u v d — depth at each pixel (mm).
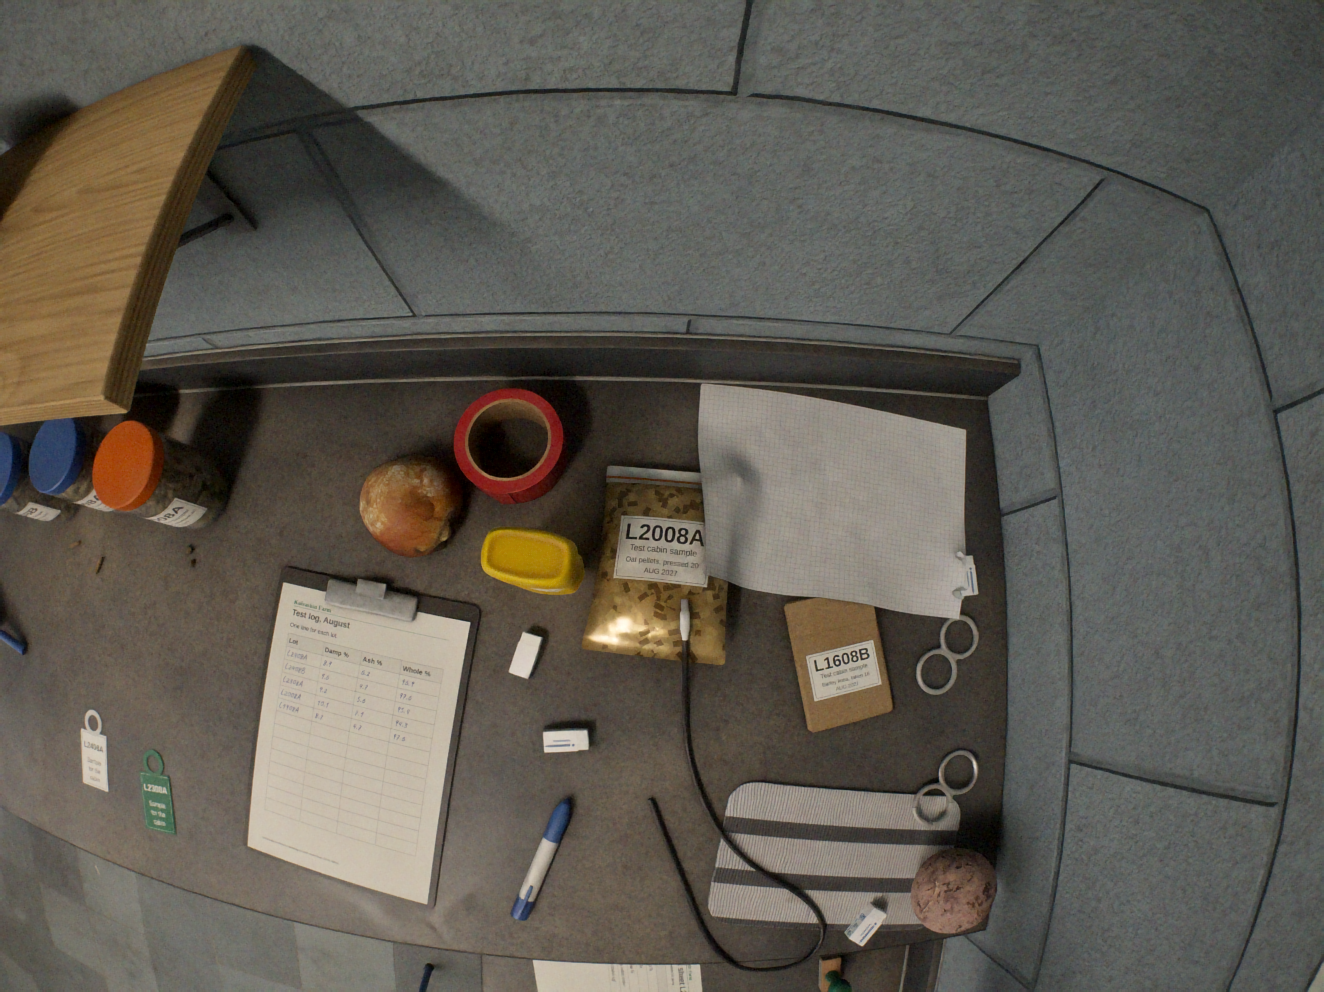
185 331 519
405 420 614
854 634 557
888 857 520
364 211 370
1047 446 509
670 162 331
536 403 564
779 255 422
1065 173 287
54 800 529
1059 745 458
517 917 503
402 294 484
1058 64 209
